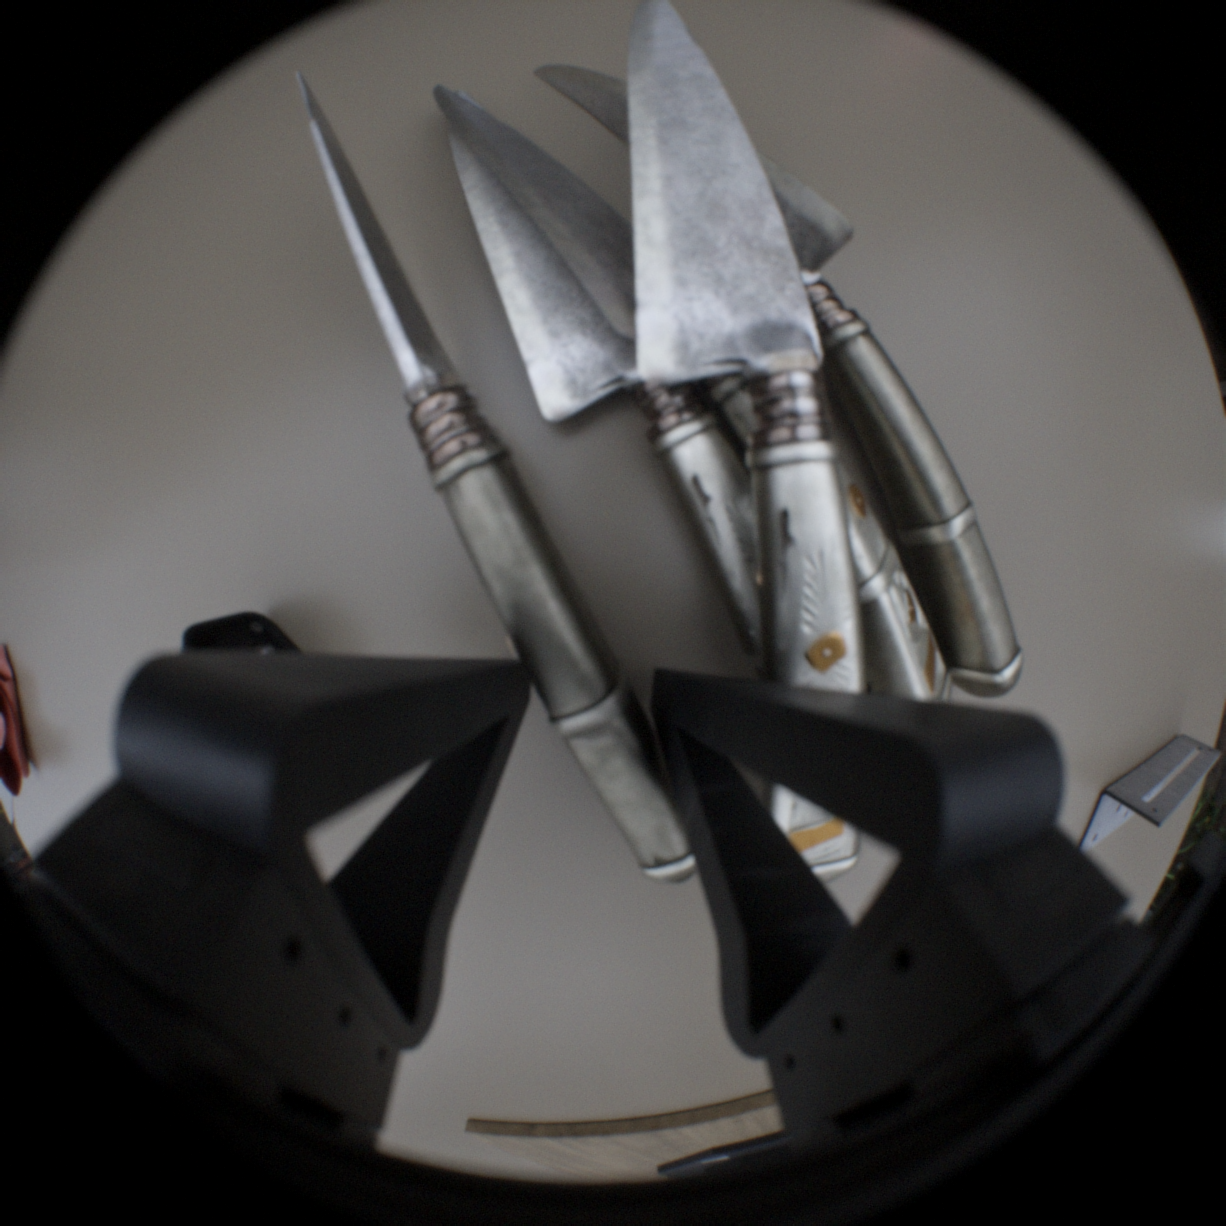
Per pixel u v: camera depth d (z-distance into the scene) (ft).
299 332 0.283
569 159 0.262
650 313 0.212
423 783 0.205
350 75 0.202
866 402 0.257
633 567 0.325
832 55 0.207
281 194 0.246
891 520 0.322
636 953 0.390
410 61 0.208
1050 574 0.333
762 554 0.235
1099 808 0.394
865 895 0.388
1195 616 0.358
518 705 0.283
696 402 0.263
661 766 0.279
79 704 0.337
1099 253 0.244
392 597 0.325
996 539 0.326
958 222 0.265
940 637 0.312
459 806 0.196
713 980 0.404
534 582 0.234
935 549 0.272
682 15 0.198
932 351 0.297
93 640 0.322
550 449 0.310
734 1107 0.475
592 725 0.251
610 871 0.368
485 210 0.249
